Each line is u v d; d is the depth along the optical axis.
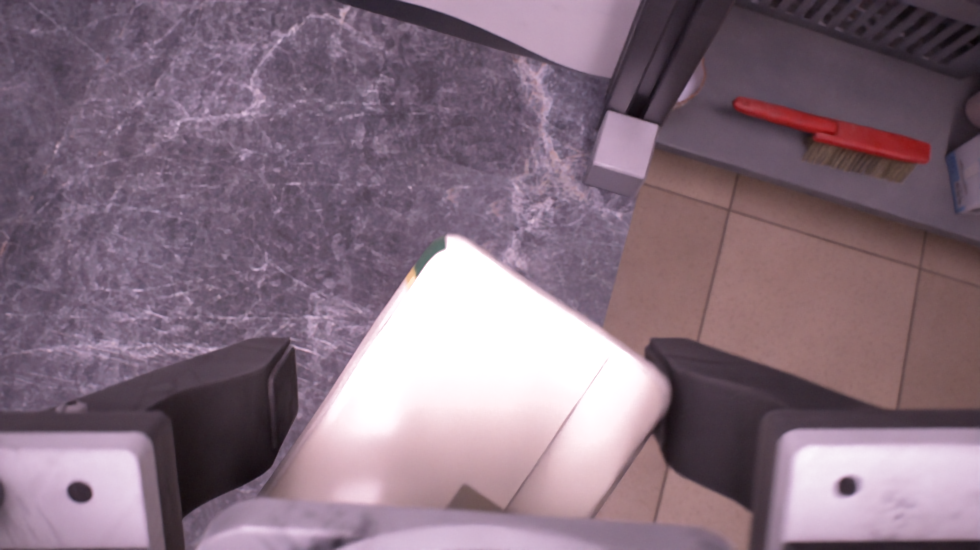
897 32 1.072
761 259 1.255
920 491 0.091
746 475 0.136
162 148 0.501
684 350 0.155
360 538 0.070
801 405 0.125
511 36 0.529
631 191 0.498
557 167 0.512
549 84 0.528
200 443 0.133
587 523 0.075
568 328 0.139
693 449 0.143
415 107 0.518
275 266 0.484
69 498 0.087
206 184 0.496
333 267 0.486
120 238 0.484
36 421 0.092
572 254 0.496
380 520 0.072
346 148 0.508
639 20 0.394
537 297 0.138
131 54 0.518
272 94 0.515
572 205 0.505
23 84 0.508
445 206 0.501
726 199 1.280
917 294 1.254
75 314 0.470
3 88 0.507
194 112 0.509
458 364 0.137
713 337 1.217
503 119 0.519
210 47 0.522
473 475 0.138
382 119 0.515
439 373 0.137
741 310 1.231
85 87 0.510
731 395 0.136
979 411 0.098
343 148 0.508
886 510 0.091
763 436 0.098
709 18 0.374
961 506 0.092
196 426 0.132
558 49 0.517
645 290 1.232
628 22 0.467
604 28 0.478
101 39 0.520
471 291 0.138
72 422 0.092
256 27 0.528
